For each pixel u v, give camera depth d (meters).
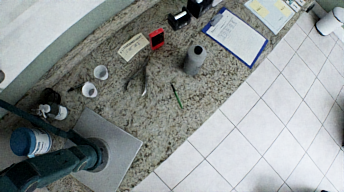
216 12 0.937
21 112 0.512
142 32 0.883
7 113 0.649
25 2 0.176
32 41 0.225
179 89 0.823
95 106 0.784
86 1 0.253
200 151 1.638
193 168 1.597
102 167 0.671
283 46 1.966
